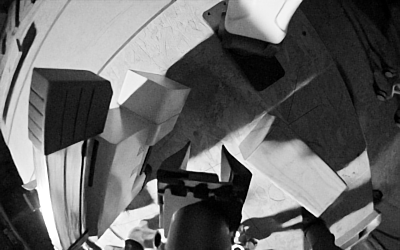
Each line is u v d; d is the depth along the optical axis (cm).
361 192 28.8
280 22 11.4
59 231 10.8
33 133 7.6
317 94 28.7
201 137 33.5
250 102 31.1
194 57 31.6
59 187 10.1
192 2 30.1
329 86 28.0
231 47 19.3
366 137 108.3
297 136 22.0
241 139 32.3
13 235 85.6
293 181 22.8
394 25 82.6
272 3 9.1
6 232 83.6
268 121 26.3
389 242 47.7
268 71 28.8
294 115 30.0
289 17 10.4
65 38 34.8
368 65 100.0
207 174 14.8
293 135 22.1
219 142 33.1
